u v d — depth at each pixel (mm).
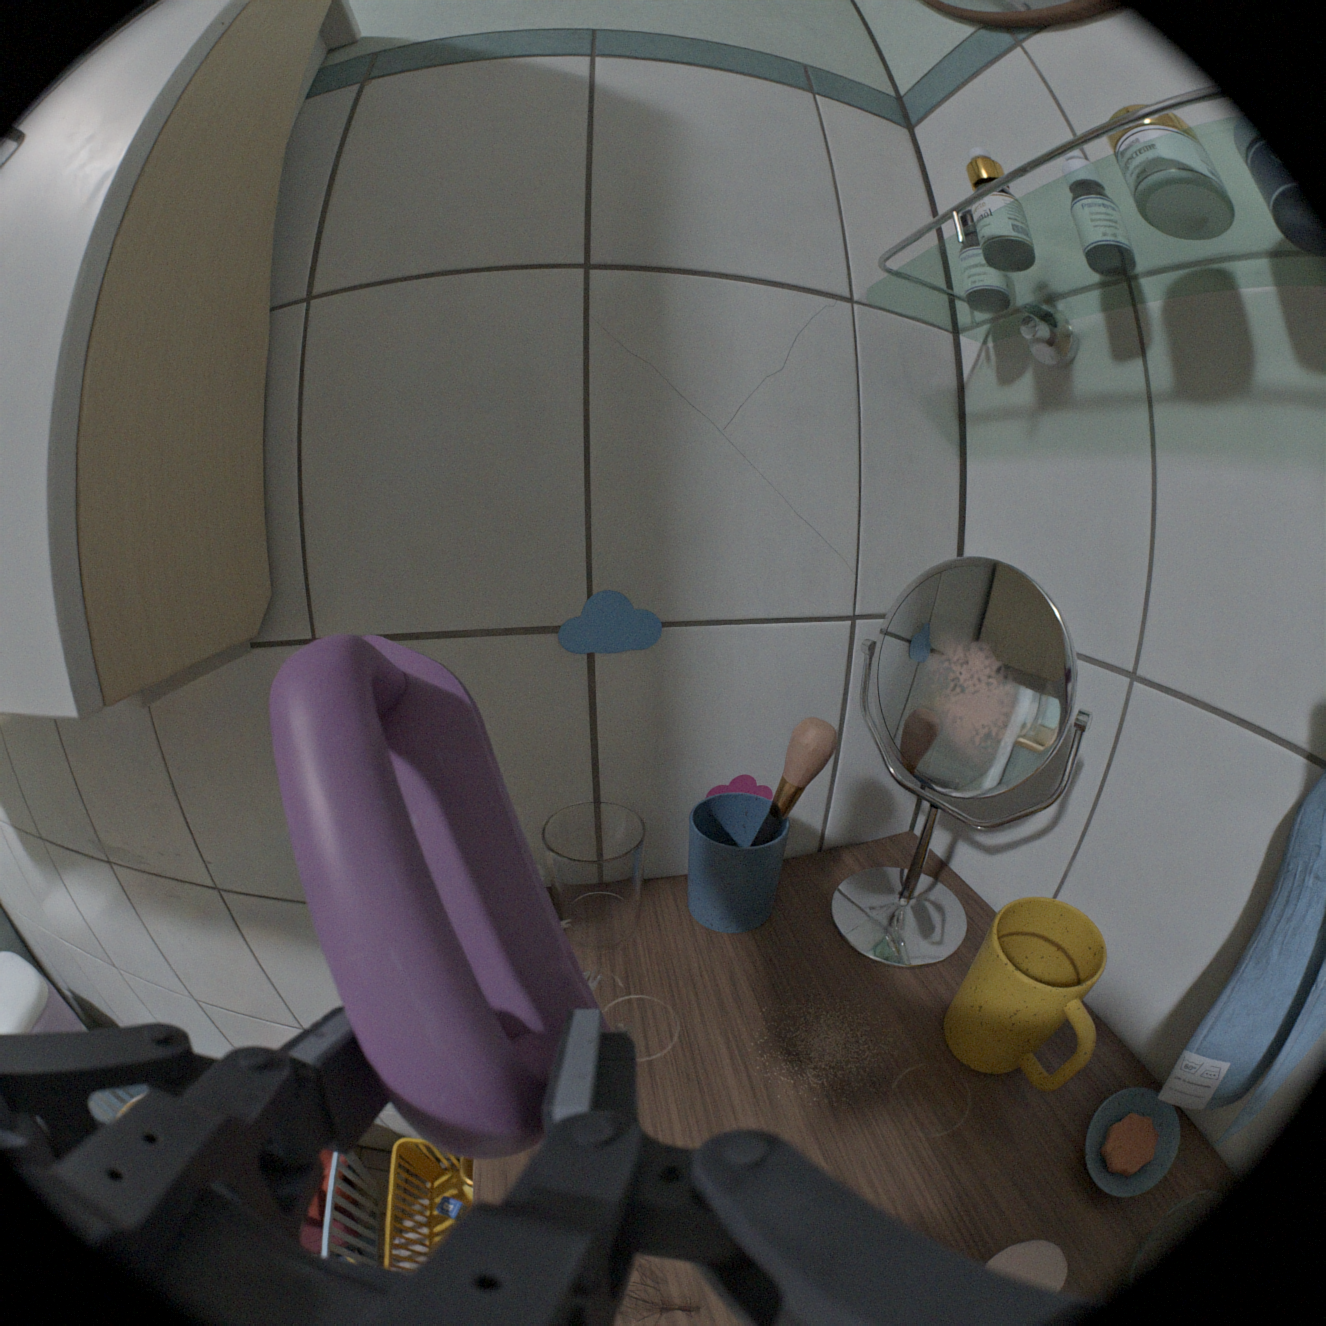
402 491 286
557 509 304
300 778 79
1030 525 272
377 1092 59
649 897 357
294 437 263
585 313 273
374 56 162
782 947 296
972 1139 122
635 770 358
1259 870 80
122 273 88
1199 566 139
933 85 176
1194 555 142
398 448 278
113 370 108
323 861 71
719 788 371
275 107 121
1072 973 163
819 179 255
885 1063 190
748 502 319
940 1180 106
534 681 330
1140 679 188
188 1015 385
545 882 375
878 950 273
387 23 142
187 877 331
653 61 206
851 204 264
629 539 315
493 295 260
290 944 365
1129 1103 82
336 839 73
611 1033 76
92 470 111
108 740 285
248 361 216
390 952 64
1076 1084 121
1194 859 129
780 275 278
